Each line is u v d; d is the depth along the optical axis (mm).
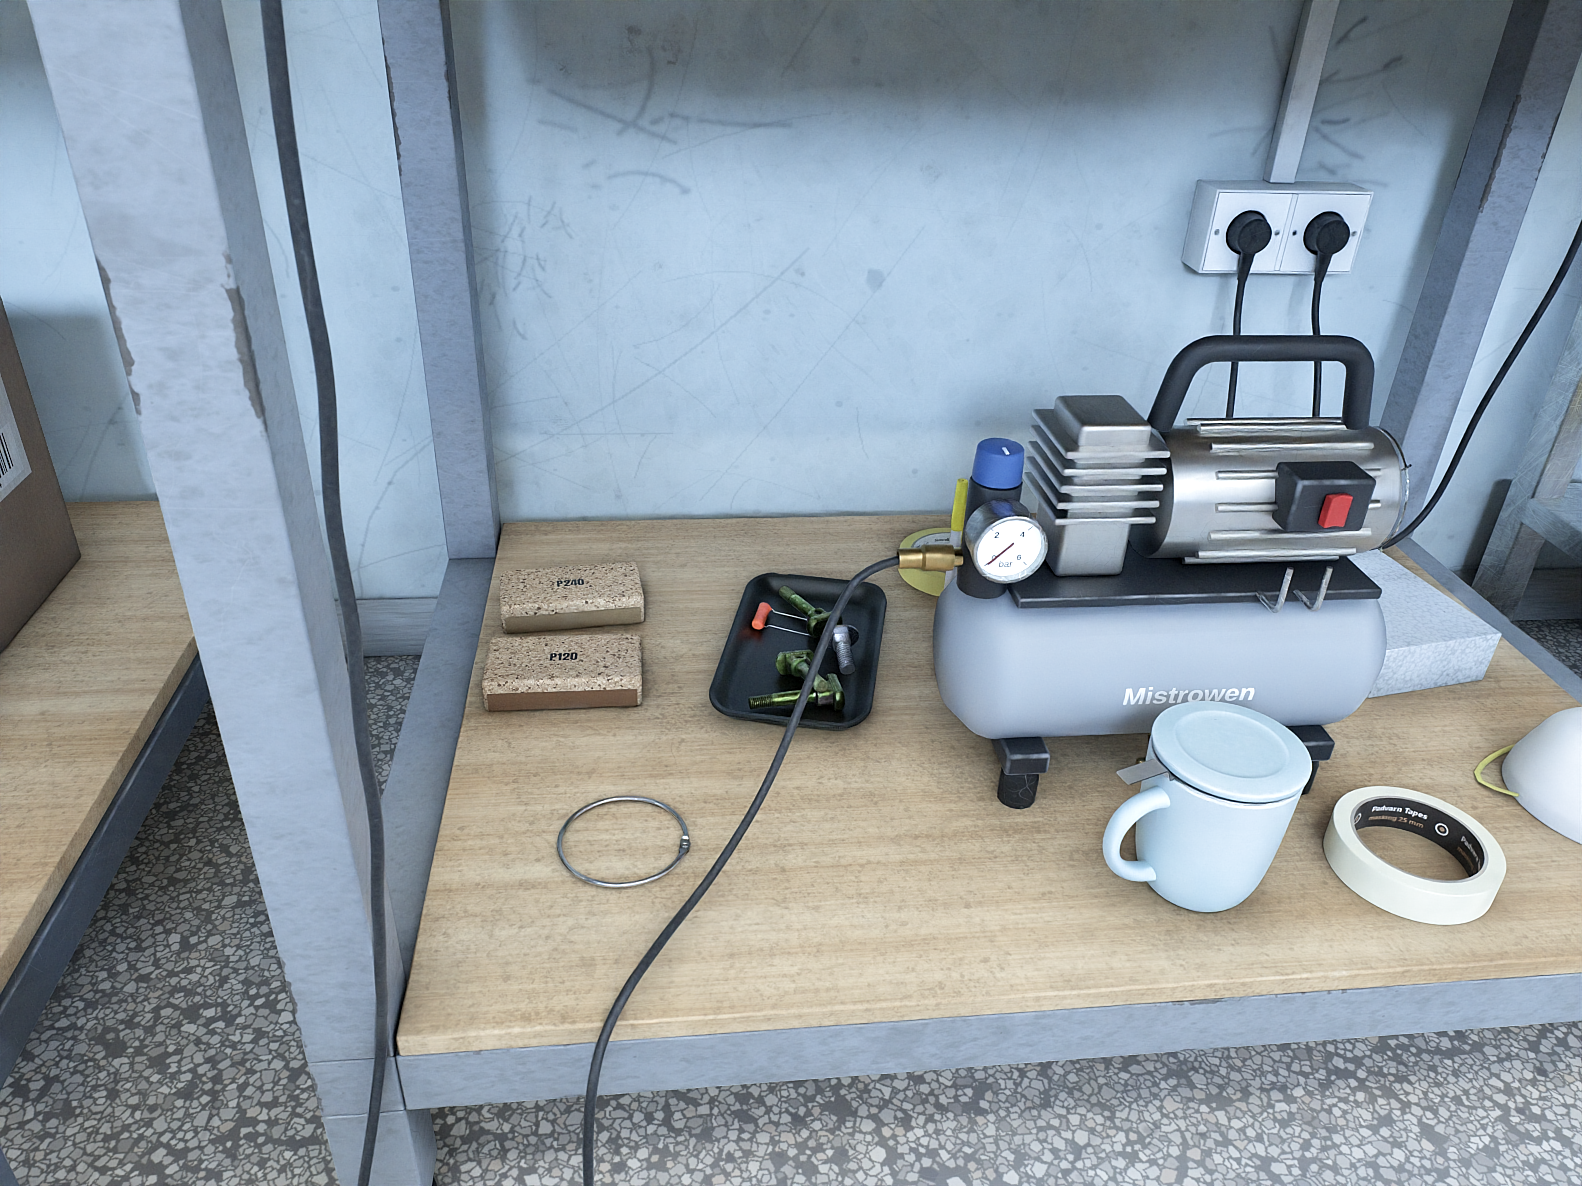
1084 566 735
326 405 393
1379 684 909
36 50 915
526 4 938
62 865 672
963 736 852
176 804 1020
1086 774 820
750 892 710
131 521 1021
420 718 870
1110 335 1141
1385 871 711
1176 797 666
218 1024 826
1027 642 731
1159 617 744
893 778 808
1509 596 1266
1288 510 695
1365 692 772
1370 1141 781
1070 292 1114
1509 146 993
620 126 993
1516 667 961
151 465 438
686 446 1150
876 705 881
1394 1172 762
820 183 1036
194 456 438
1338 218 1058
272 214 997
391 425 1104
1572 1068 838
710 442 1150
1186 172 1068
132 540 992
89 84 372
